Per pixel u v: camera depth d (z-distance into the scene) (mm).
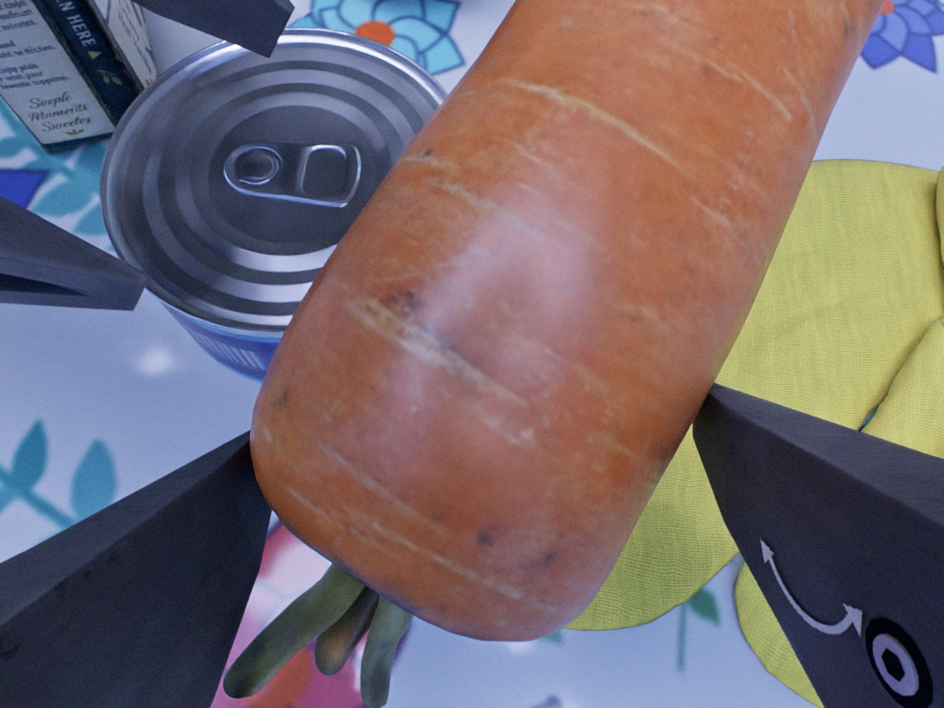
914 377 171
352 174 151
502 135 76
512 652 151
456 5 223
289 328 88
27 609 55
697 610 157
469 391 71
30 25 154
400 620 94
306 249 143
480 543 72
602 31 77
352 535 73
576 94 75
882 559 59
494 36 91
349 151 153
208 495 82
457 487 71
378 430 71
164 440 164
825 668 72
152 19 213
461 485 71
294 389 79
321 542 75
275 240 144
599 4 78
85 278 64
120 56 172
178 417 167
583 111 75
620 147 74
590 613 154
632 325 74
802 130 82
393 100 160
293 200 148
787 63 79
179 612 75
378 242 78
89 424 165
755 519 82
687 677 152
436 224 75
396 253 76
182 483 80
